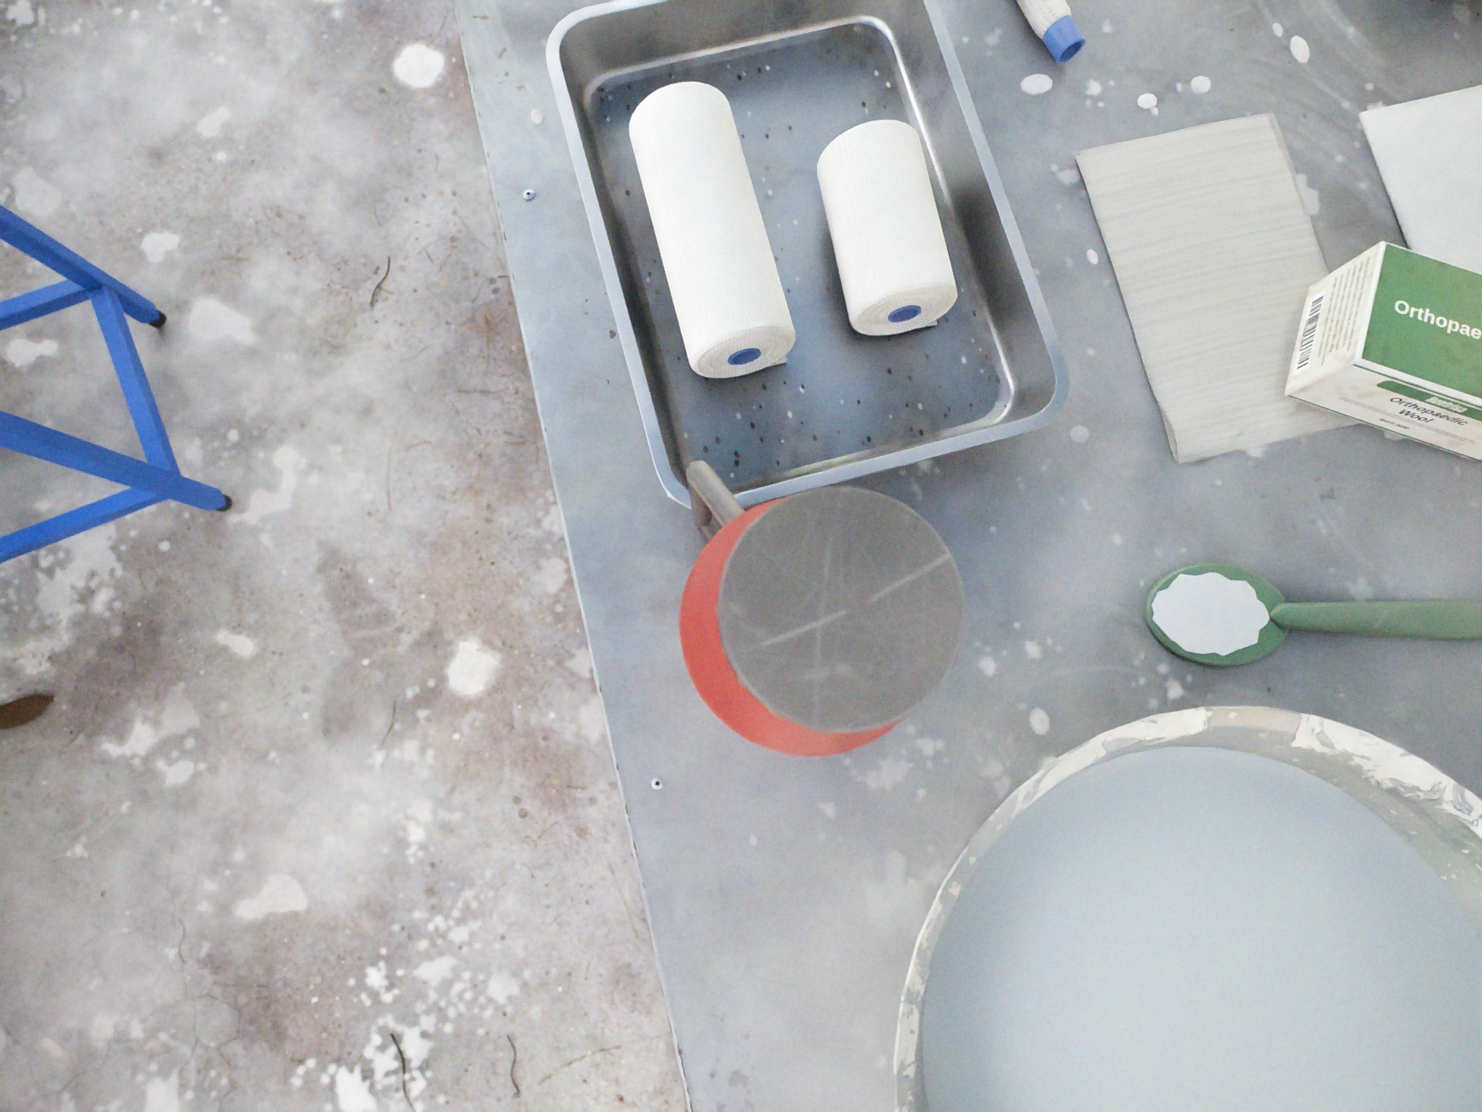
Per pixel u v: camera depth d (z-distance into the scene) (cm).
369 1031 111.5
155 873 113.8
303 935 113.2
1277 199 48.5
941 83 45.9
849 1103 40.3
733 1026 40.7
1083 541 45.2
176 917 113.0
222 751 116.6
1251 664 44.4
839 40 49.4
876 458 41.4
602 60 47.3
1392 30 50.9
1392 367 41.1
